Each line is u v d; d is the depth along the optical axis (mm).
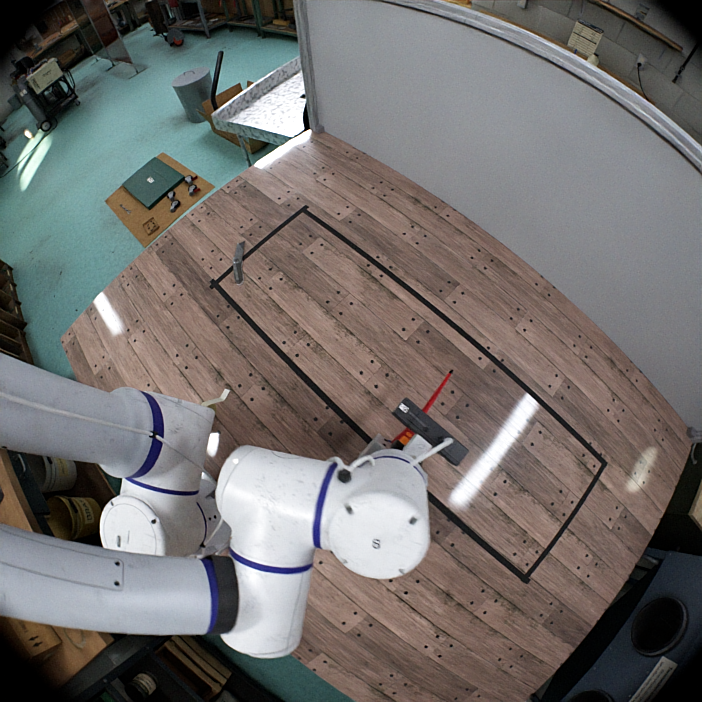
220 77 2887
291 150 1115
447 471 754
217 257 957
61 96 3035
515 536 694
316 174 1066
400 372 836
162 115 2670
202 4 3620
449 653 595
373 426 793
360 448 776
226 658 1222
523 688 533
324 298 905
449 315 886
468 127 725
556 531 691
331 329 875
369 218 996
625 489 713
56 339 1832
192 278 935
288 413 804
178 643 1071
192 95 2226
